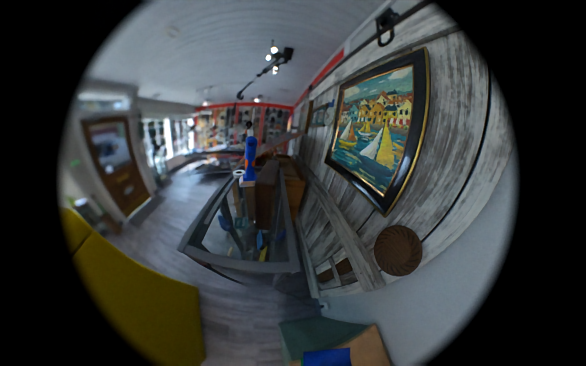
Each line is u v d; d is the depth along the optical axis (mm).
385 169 298
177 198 1426
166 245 574
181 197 1503
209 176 2586
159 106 914
